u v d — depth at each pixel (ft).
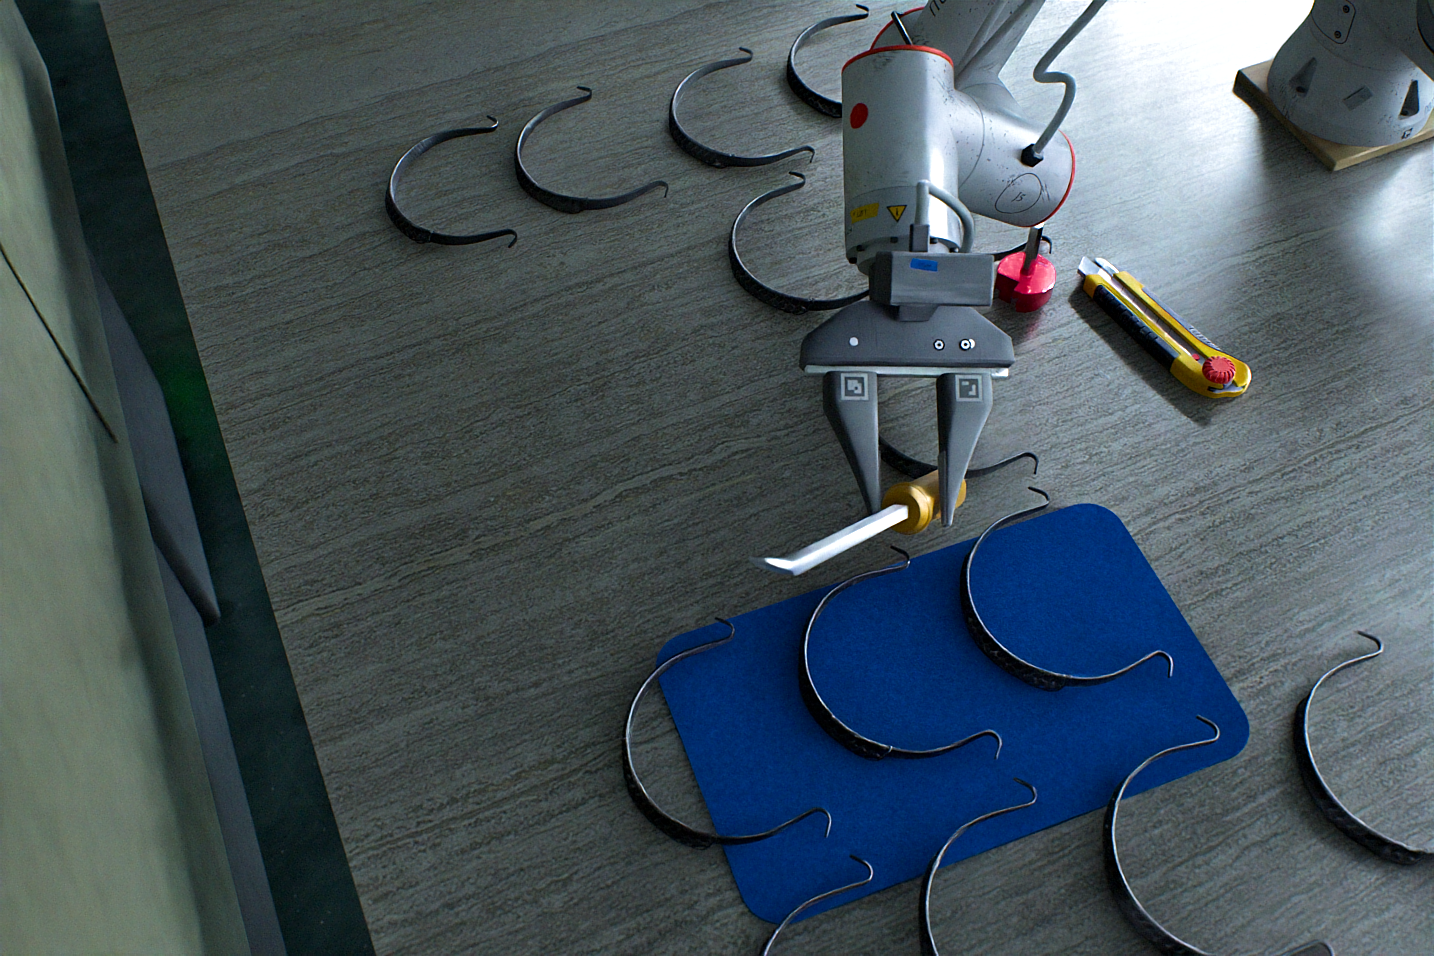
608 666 3.221
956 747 3.051
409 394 3.710
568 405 3.675
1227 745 3.058
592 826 2.996
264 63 4.549
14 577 2.711
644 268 3.959
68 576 3.140
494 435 3.623
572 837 2.983
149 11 4.736
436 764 3.088
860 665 3.197
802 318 3.834
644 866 2.942
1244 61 4.437
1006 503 3.460
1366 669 3.167
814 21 4.602
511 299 3.902
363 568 3.394
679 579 3.354
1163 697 3.130
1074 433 3.581
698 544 3.411
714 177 4.172
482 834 2.991
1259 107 4.305
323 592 3.356
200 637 6.053
